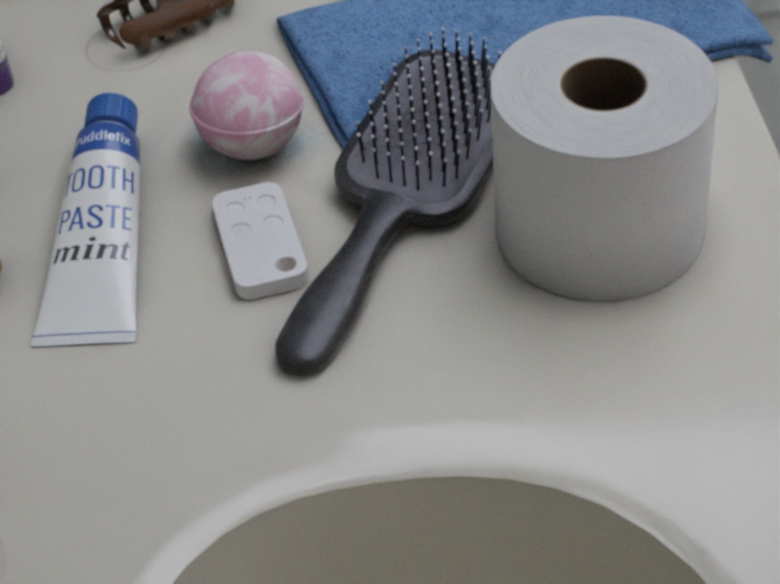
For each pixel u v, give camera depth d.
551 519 0.771
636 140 0.769
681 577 0.732
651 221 0.796
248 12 1.027
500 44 0.972
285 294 0.850
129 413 0.800
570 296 0.834
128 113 0.920
